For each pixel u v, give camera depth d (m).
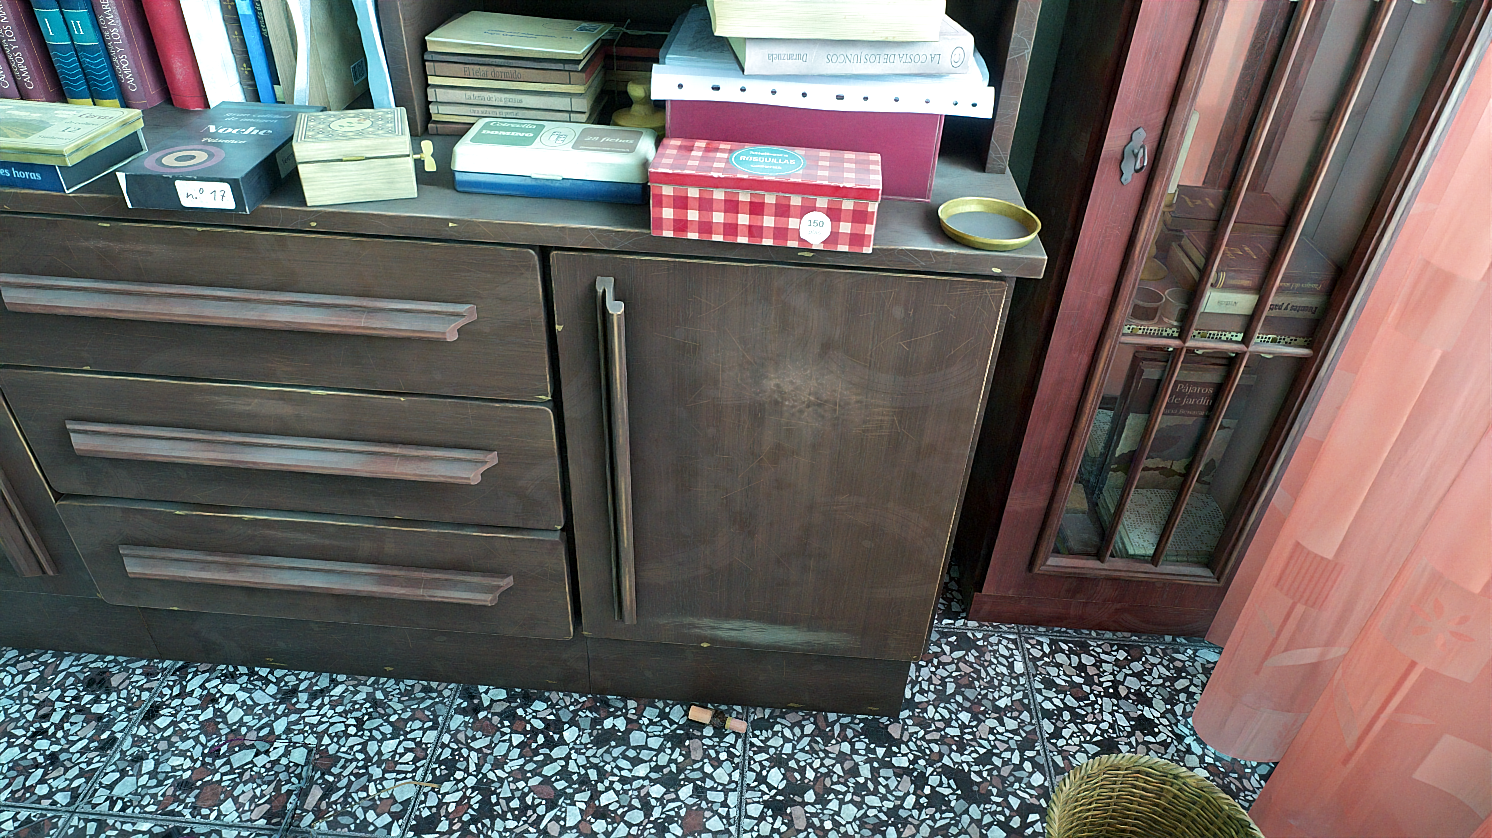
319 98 1.017
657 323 0.904
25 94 1.006
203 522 1.089
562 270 0.876
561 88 0.977
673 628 1.160
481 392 0.965
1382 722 0.925
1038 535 1.324
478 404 0.974
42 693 1.262
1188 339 1.128
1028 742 1.272
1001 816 1.183
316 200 0.841
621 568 1.068
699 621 1.150
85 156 0.834
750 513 1.041
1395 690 0.901
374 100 0.957
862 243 0.810
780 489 1.018
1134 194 1.024
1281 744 1.210
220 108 0.942
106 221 0.875
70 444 1.040
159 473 1.058
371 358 0.948
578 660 1.261
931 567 1.073
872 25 0.769
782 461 0.995
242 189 0.813
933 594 1.099
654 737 1.253
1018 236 0.852
